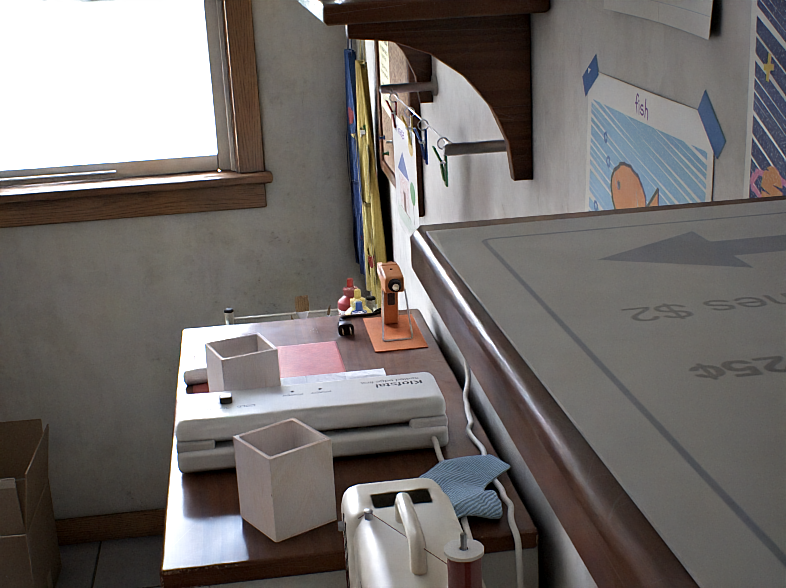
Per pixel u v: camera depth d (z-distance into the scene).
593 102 1.028
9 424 2.945
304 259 3.038
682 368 0.285
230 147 2.960
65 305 2.987
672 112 0.843
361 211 2.769
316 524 1.320
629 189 0.951
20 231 2.918
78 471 3.121
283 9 2.850
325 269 3.053
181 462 1.452
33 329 2.994
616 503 0.223
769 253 0.376
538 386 0.281
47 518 2.931
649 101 0.886
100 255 2.962
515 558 1.307
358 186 2.838
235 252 3.008
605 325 0.318
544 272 0.368
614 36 0.959
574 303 0.337
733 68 0.737
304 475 1.295
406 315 2.020
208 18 2.876
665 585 0.197
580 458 0.244
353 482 1.425
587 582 1.191
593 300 0.339
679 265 0.368
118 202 2.916
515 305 0.338
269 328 1.995
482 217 1.553
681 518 0.214
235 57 2.852
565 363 0.292
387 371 1.775
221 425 1.454
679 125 0.833
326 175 2.982
